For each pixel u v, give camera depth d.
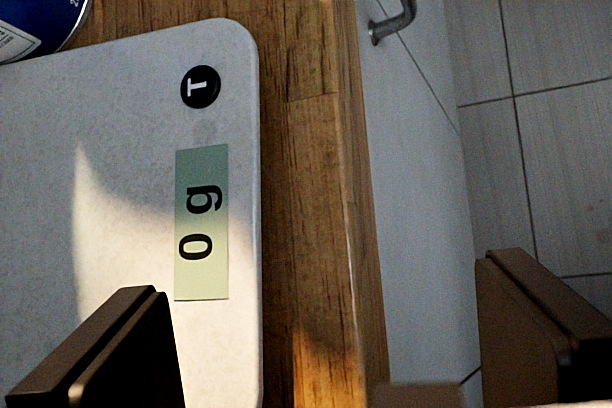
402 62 0.602
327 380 0.229
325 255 0.237
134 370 0.084
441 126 0.796
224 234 0.234
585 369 0.063
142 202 0.250
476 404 0.741
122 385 0.079
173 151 0.248
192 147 0.245
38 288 0.263
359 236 0.244
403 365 0.440
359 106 0.272
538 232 1.063
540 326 0.070
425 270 0.563
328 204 0.240
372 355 0.238
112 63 0.267
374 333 0.245
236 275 0.230
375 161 0.447
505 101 1.117
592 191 1.041
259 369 0.222
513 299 0.079
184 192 0.243
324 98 0.247
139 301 0.095
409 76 0.627
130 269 0.247
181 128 0.248
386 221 0.452
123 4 0.293
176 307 0.237
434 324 0.567
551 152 1.075
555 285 0.079
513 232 1.078
